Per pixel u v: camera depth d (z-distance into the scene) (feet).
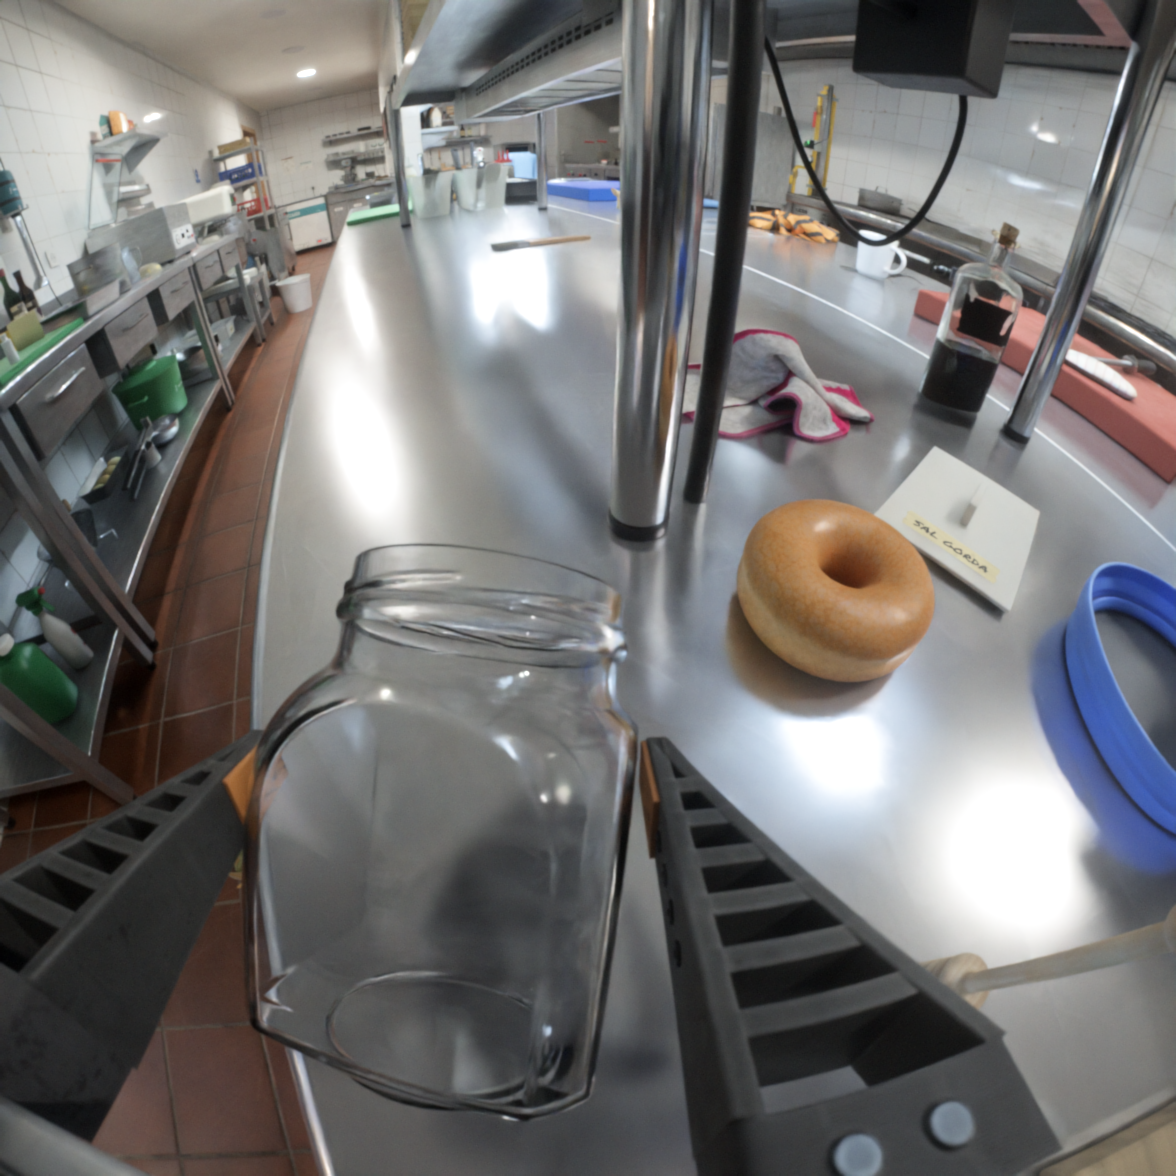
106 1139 1.198
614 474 0.811
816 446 1.104
